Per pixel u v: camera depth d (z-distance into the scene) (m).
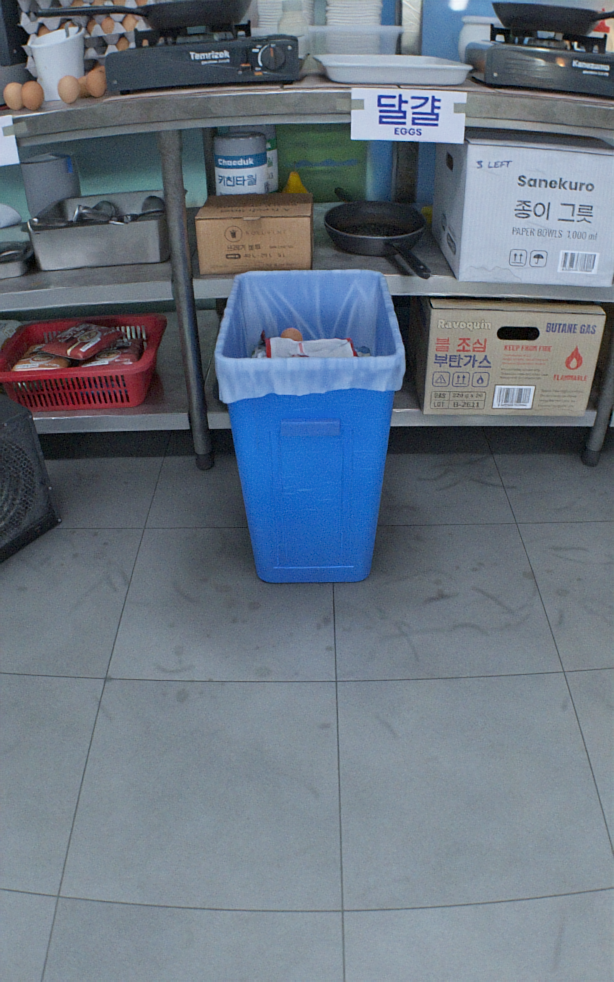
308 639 1.223
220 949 0.792
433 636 1.221
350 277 1.299
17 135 1.116
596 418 1.539
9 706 1.101
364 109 1.102
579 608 1.258
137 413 1.539
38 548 1.421
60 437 1.760
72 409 1.556
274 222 1.281
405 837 0.920
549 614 1.250
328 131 1.828
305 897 0.852
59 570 1.368
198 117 1.113
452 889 0.852
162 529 1.465
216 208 1.331
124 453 1.693
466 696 1.115
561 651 1.179
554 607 1.264
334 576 1.318
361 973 0.764
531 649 1.187
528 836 0.908
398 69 1.076
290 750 1.044
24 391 1.512
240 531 1.456
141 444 1.722
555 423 1.544
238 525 1.471
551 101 1.080
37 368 1.517
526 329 1.694
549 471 1.602
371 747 1.045
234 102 1.097
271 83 1.160
